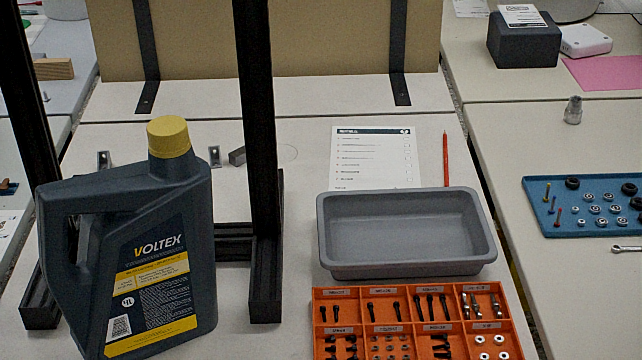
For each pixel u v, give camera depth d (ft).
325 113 4.618
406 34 4.856
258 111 3.085
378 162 4.166
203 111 4.671
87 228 2.760
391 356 3.015
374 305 3.259
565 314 3.116
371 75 5.007
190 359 3.052
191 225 2.823
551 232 3.491
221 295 3.349
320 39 4.865
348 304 3.268
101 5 4.698
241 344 3.112
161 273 2.875
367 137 4.377
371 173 4.082
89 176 2.686
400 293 3.298
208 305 3.081
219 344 3.114
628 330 3.035
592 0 5.384
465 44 5.210
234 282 3.415
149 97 4.812
